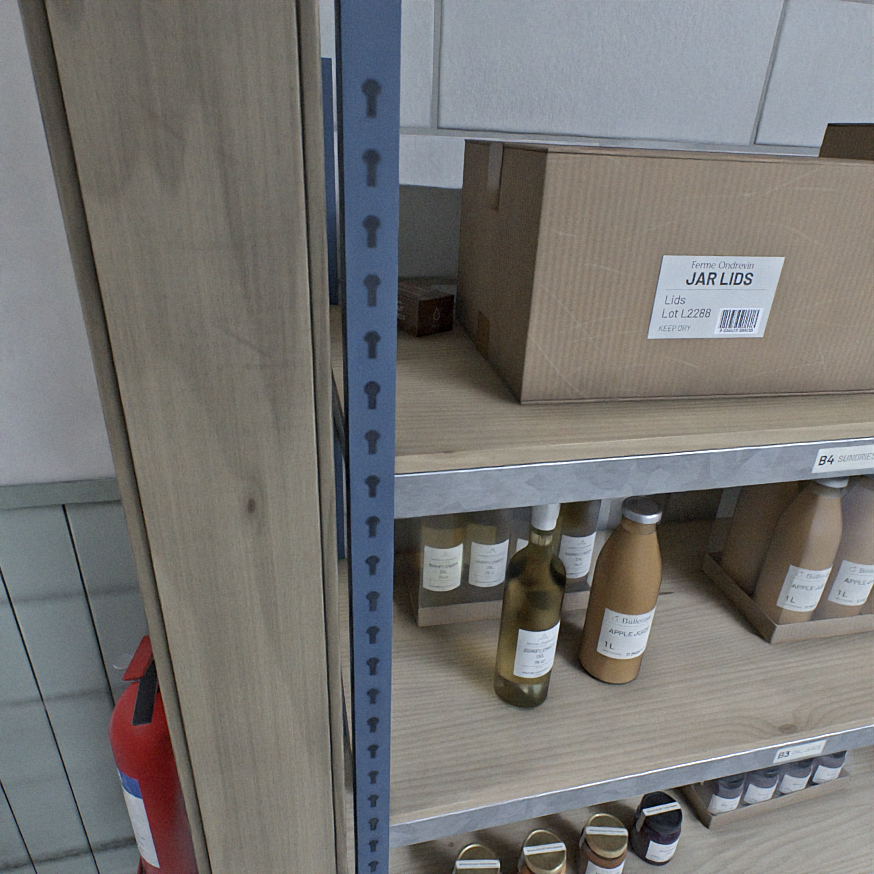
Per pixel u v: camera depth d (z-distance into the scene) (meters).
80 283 0.375
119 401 0.411
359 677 0.571
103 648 1.073
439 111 0.831
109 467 0.938
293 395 0.429
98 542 0.986
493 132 0.861
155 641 0.500
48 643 1.043
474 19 0.794
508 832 1.107
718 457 0.562
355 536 0.503
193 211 0.366
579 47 0.837
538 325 0.555
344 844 0.670
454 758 0.743
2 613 1.000
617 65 0.858
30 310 0.821
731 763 0.791
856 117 0.973
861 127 0.780
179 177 0.356
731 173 0.526
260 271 0.389
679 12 0.847
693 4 0.847
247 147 0.358
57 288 0.817
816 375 0.634
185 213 0.365
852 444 0.595
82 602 1.024
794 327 0.603
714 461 0.563
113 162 0.346
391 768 0.728
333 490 0.478
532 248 0.534
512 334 0.600
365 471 0.479
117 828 1.266
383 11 0.353
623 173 0.510
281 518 0.469
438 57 0.806
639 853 1.073
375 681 0.578
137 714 0.773
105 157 0.344
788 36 0.895
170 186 0.357
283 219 0.379
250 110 0.350
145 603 0.482
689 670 0.884
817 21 0.895
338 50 0.367
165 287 0.380
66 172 0.349
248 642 0.512
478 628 0.939
